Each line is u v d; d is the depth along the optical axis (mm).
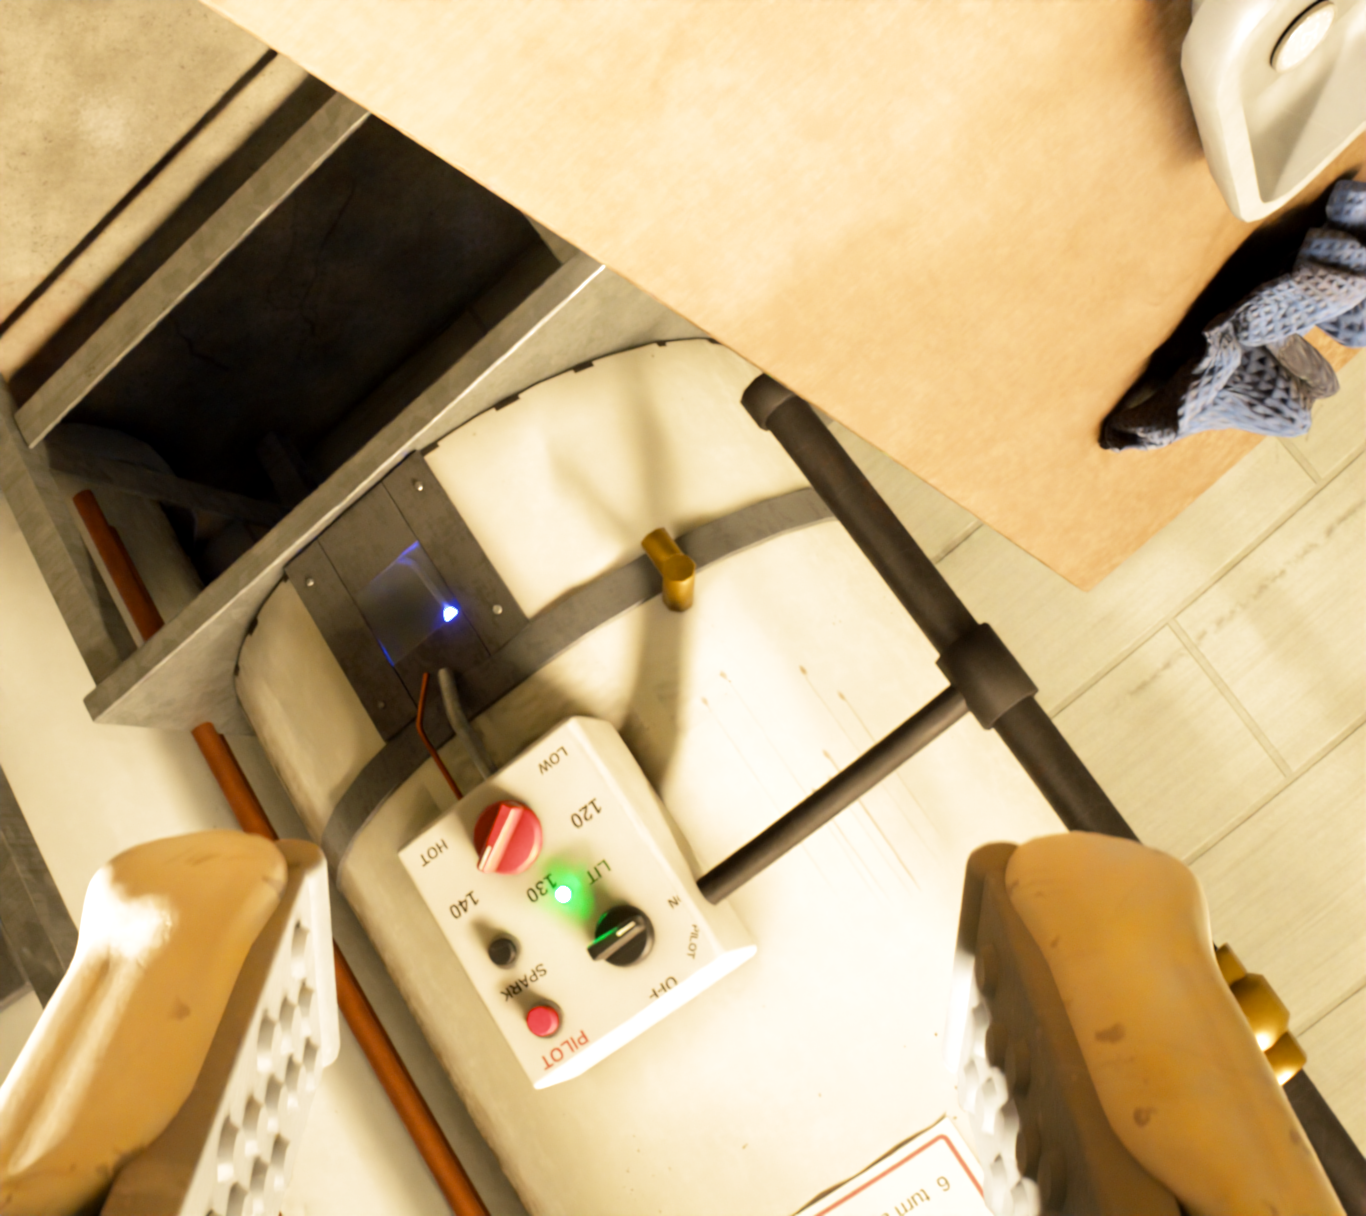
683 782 1152
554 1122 1148
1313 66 422
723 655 1196
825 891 1094
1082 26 344
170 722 1480
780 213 337
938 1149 991
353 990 1372
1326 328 570
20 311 1668
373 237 1874
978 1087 83
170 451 1995
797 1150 1025
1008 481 578
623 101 279
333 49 234
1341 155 515
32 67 1433
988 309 439
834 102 314
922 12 306
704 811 1139
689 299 345
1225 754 1487
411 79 248
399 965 1303
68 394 1548
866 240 367
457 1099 1490
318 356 2000
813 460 1098
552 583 1246
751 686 1182
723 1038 1073
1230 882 1452
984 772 1166
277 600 1374
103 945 87
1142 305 511
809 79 303
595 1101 1118
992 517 604
